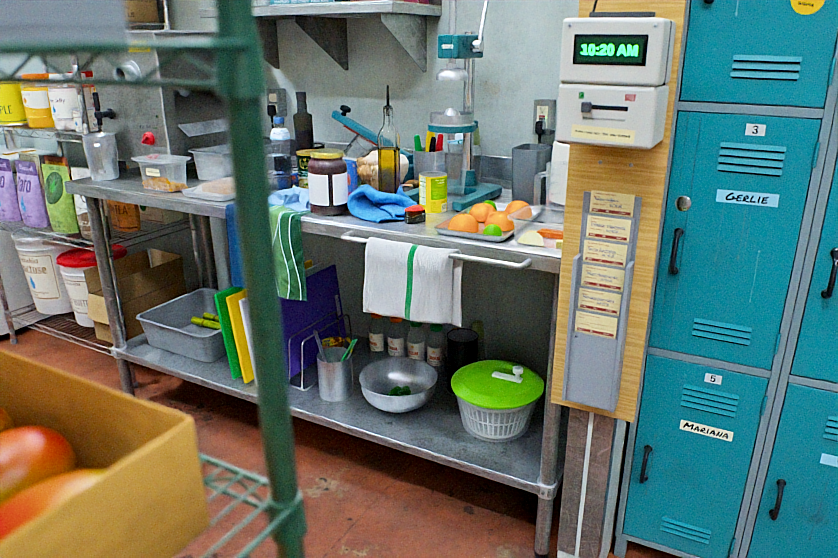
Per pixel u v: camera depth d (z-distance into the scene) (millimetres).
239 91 419
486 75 1977
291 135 2398
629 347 1333
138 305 2584
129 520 444
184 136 2126
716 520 1575
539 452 1779
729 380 1450
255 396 2056
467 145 1892
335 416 1946
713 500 1562
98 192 2058
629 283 1254
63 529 396
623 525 1720
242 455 2179
